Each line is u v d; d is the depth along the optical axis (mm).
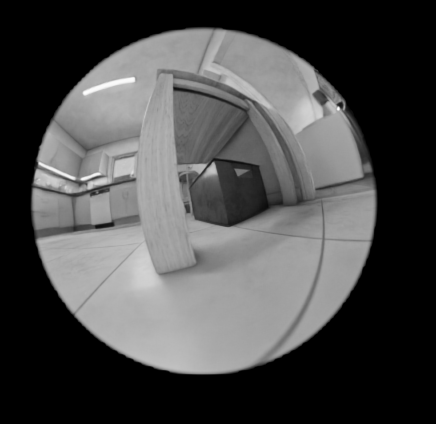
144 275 80
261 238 132
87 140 958
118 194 1257
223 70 326
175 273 88
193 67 556
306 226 97
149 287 60
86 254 95
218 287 60
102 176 1479
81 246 134
